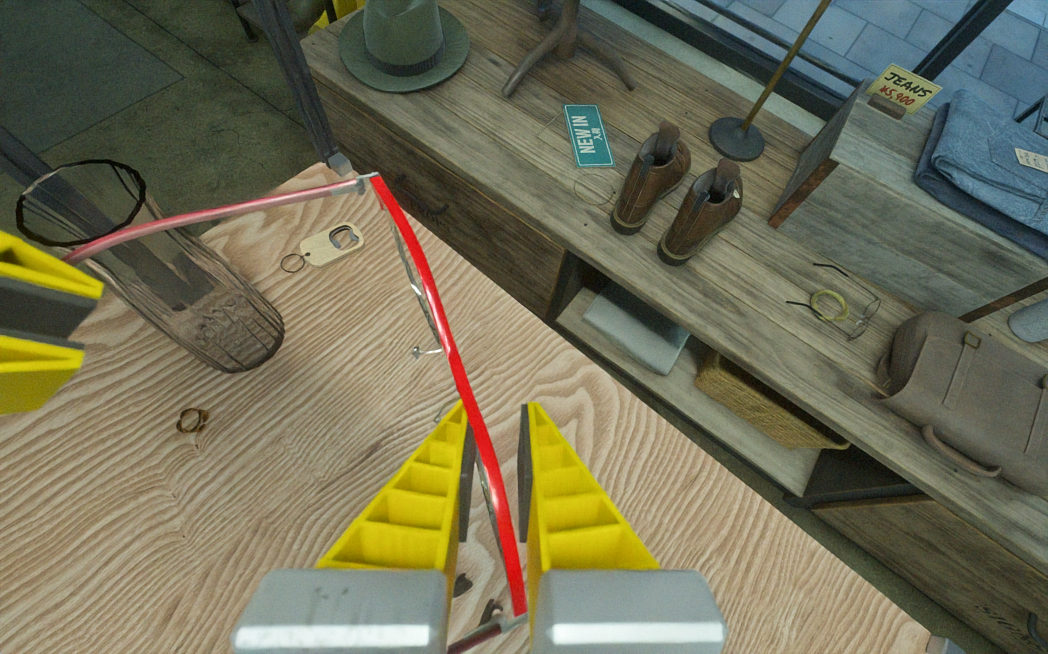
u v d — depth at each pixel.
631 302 1.243
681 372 1.234
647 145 0.822
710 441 1.251
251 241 0.498
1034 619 0.864
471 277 0.514
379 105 0.997
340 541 0.080
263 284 0.479
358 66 1.031
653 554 0.416
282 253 0.497
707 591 0.072
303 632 0.061
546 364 0.481
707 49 1.232
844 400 0.835
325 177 0.547
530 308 1.241
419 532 0.083
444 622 0.072
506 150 0.989
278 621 0.062
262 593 0.065
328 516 0.396
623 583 0.072
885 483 0.906
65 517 0.371
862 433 0.812
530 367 0.478
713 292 0.900
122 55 1.566
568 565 0.089
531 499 0.106
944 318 0.834
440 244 0.528
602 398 0.473
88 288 0.079
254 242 0.498
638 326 1.209
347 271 0.498
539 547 0.085
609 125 1.063
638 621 0.066
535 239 0.977
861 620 0.415
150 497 0.385
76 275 0.078
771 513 0.446
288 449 0.414
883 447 0.805
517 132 1.015
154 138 1.438
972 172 0.759
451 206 1.095
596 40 1.033
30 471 0.382
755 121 1.136
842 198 0.860
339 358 0.456
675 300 0.880
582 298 1.292
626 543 0.088
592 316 1.199
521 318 0.501
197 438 0.409
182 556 0.370
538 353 0.486
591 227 0.929
